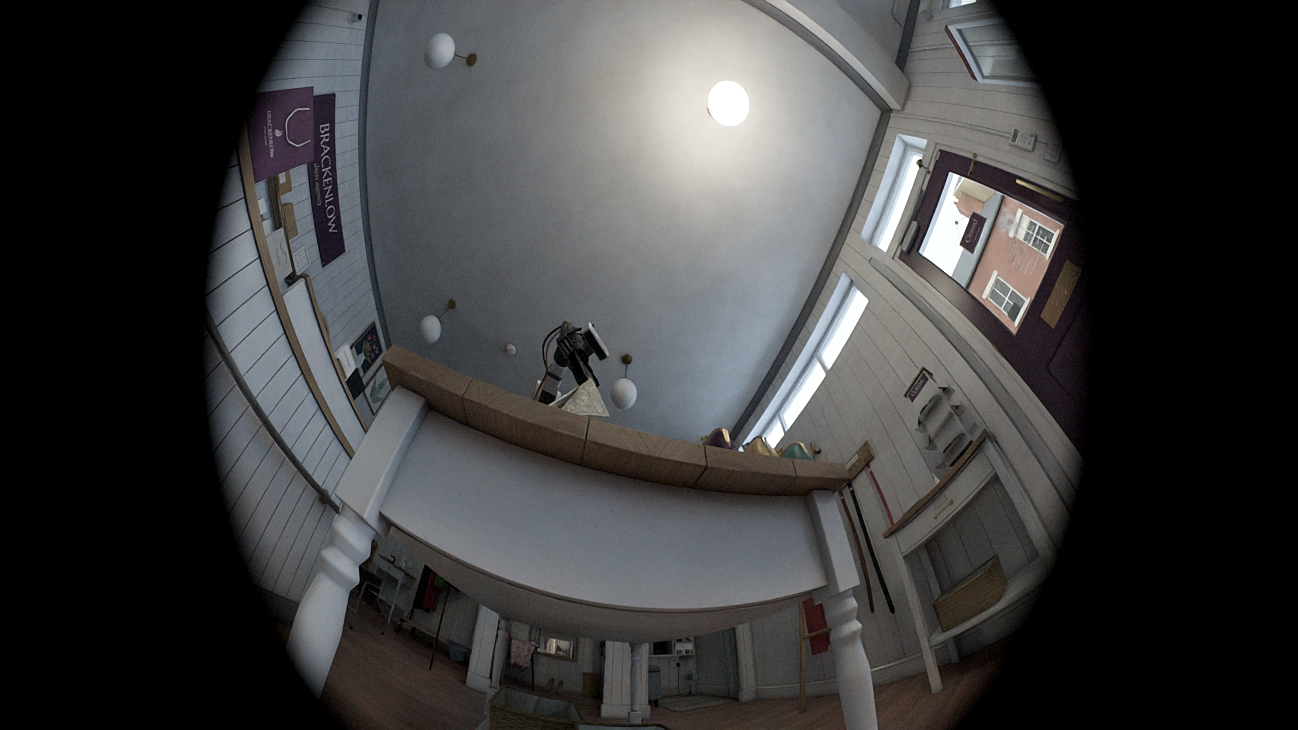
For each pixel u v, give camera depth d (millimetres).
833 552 302
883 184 1589
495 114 1619
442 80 1360
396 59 1103
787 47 1329
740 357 2839
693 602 244
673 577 262
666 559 277
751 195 2005
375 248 2074
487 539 223
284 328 377
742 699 1354
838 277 2115
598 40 1391
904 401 1248
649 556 275
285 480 348
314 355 552
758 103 1613
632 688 810
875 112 1449
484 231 2136
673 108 1684
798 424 2319
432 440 268
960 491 556
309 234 1087
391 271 2249
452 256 2235
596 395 531
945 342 986
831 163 1780
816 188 1914
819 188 1910
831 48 1207
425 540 187
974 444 538
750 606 281
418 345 2803
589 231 2188
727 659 1705
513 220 2107
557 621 448
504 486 274
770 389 2917
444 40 903
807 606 1275
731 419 3336
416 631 1504
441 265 2273
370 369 2415
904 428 1203
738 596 257
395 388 267
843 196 1913
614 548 270
